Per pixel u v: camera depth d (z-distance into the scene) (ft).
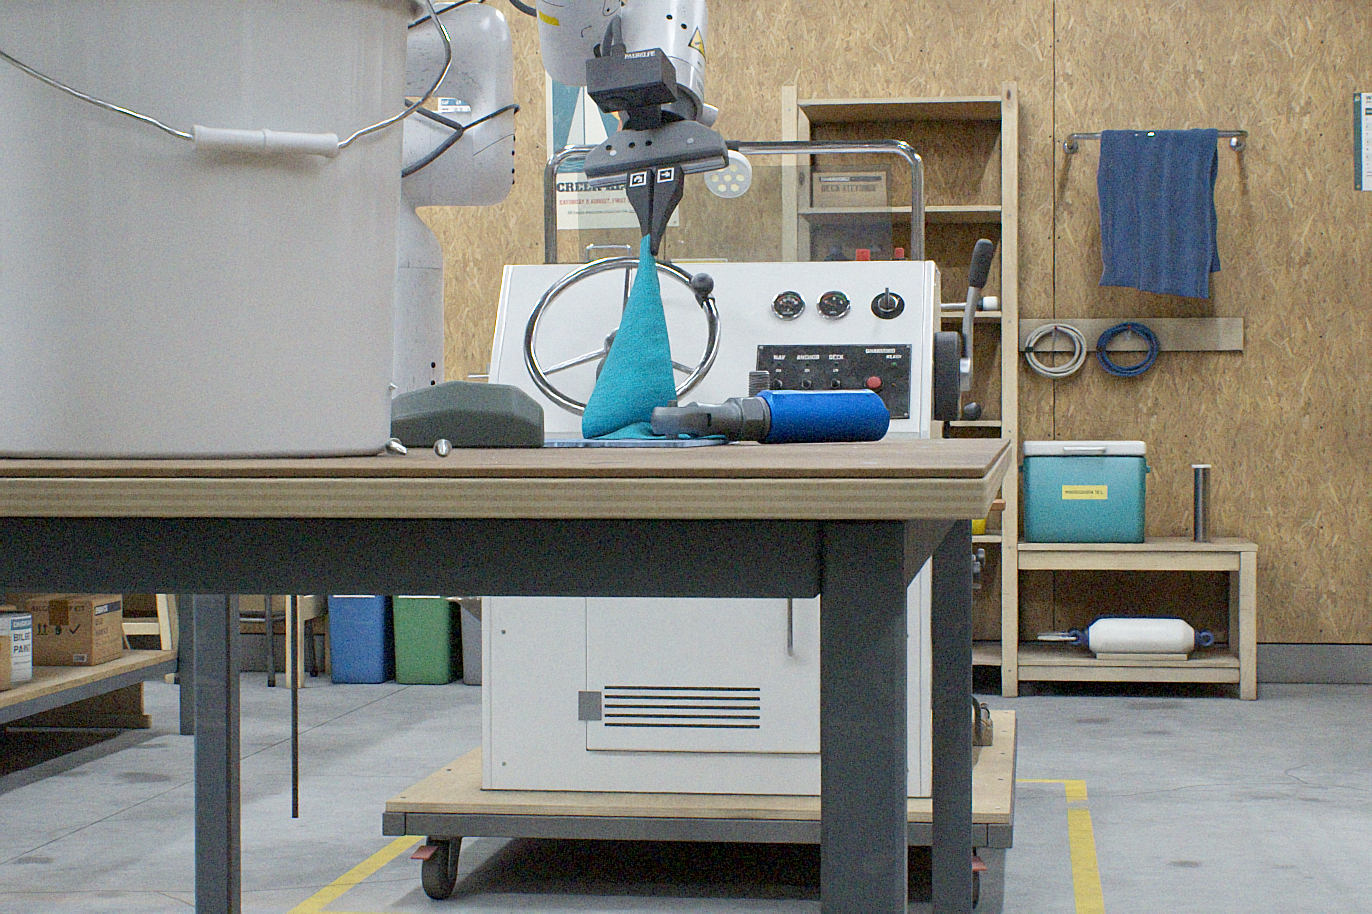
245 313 4.653
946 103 24.520
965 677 8.463
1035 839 16.205
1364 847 15.877
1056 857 15.542
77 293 4.605
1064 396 25.861
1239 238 25.601
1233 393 25.635
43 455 4.654
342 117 4.764
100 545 4.139
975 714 15.392
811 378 14.417
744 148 15.675
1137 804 17.656
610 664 14.370
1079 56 25.784
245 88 4.621
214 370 4.637
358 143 4.808
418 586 4.069
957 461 4.315
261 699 24.367
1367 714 22.942
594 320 14.830
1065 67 25.805
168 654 21.420
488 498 3.917
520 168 26.577
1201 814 17.207
